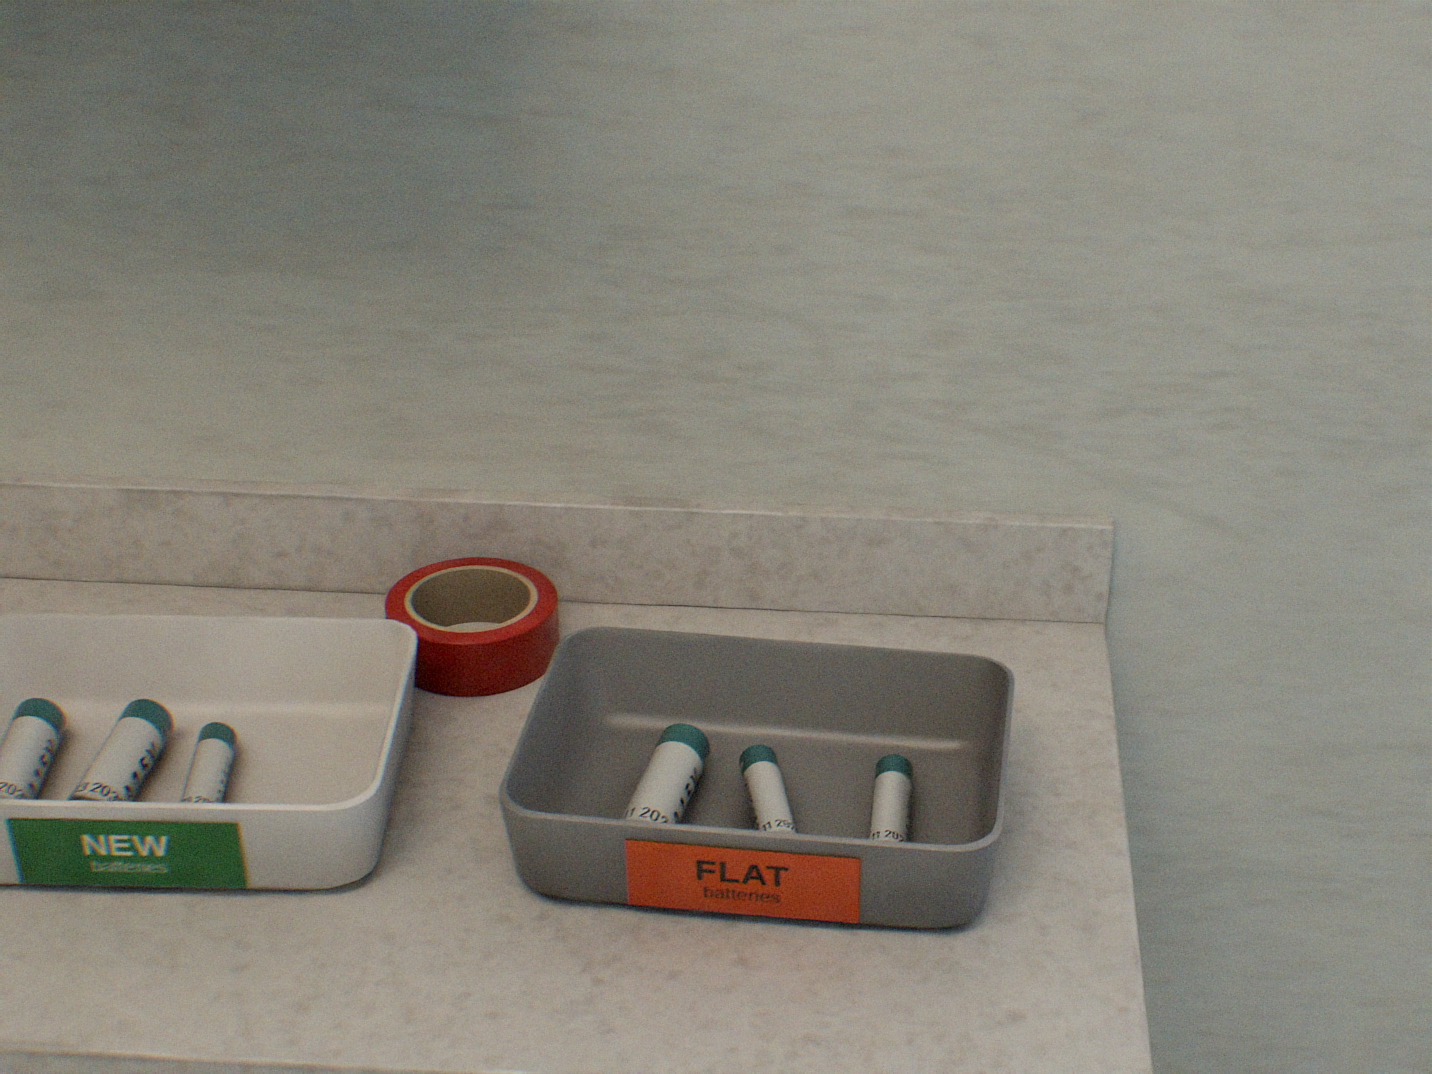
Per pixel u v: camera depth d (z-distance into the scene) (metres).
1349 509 0.764
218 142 0.699
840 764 0.693
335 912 0.625
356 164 0.703
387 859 0.646
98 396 0.739
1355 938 0.847
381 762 0.629
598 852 0.619
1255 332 0.733
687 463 0.753
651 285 0.724
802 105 0.697
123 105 0.693
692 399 0.742
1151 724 0.802
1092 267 0.722
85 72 0.688
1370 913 0.842
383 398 0.741
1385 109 0.699
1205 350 0.736
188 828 0.611
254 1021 0.585
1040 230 0.717
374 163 0.703
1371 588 0.778
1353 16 0.685
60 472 0.752
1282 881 0.835
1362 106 0.699
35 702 0.668
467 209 0.711
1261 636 0.786
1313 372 0.740
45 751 0.656
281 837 0.615
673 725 0.678
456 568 0.745
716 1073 0.580
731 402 0.743
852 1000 0.606
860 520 0.754
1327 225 0.717
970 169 0.707
